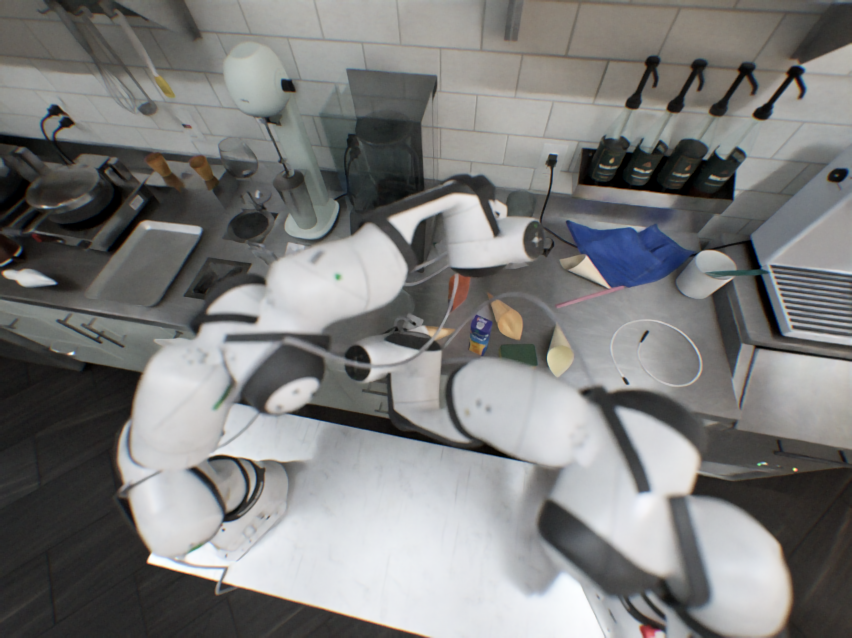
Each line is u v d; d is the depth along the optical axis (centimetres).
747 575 30.1
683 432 34.8
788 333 90.2
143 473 53.9
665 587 38.7
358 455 91.4
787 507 156.0
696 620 37.2
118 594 145.1
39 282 106.4
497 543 81.4
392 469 89.6
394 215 50.5
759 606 30.1
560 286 108.0
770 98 78.1
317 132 113.1
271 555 81.0
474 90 93.3
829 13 68.6
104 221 115.0
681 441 34.8
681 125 91.3
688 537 31.7
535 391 37.2
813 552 147.8
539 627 73.9
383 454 91.4
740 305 98.0
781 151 92.3
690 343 97.8
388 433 175.0
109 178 125.5
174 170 125.5
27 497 163.7
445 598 76.6
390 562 79.9
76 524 157.9
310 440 93.5
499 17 79.0
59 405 185.3
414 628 74.2
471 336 89.8
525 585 77.4
